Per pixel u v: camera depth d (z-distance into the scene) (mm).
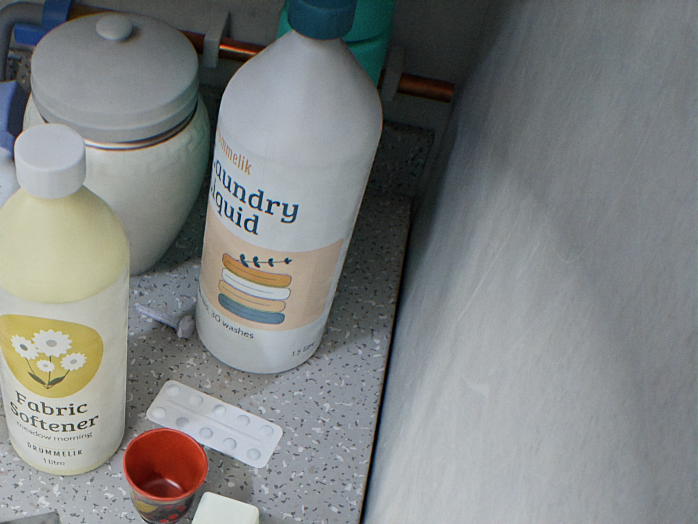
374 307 754
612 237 268
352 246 787
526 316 347
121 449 682
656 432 206
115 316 549
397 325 754
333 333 740
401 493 535
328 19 502
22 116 779
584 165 315
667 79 251
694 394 192
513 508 304
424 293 640
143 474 646
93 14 667
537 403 305
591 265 282
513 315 368
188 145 659
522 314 353
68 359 557
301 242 599
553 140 368
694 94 229
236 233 610
